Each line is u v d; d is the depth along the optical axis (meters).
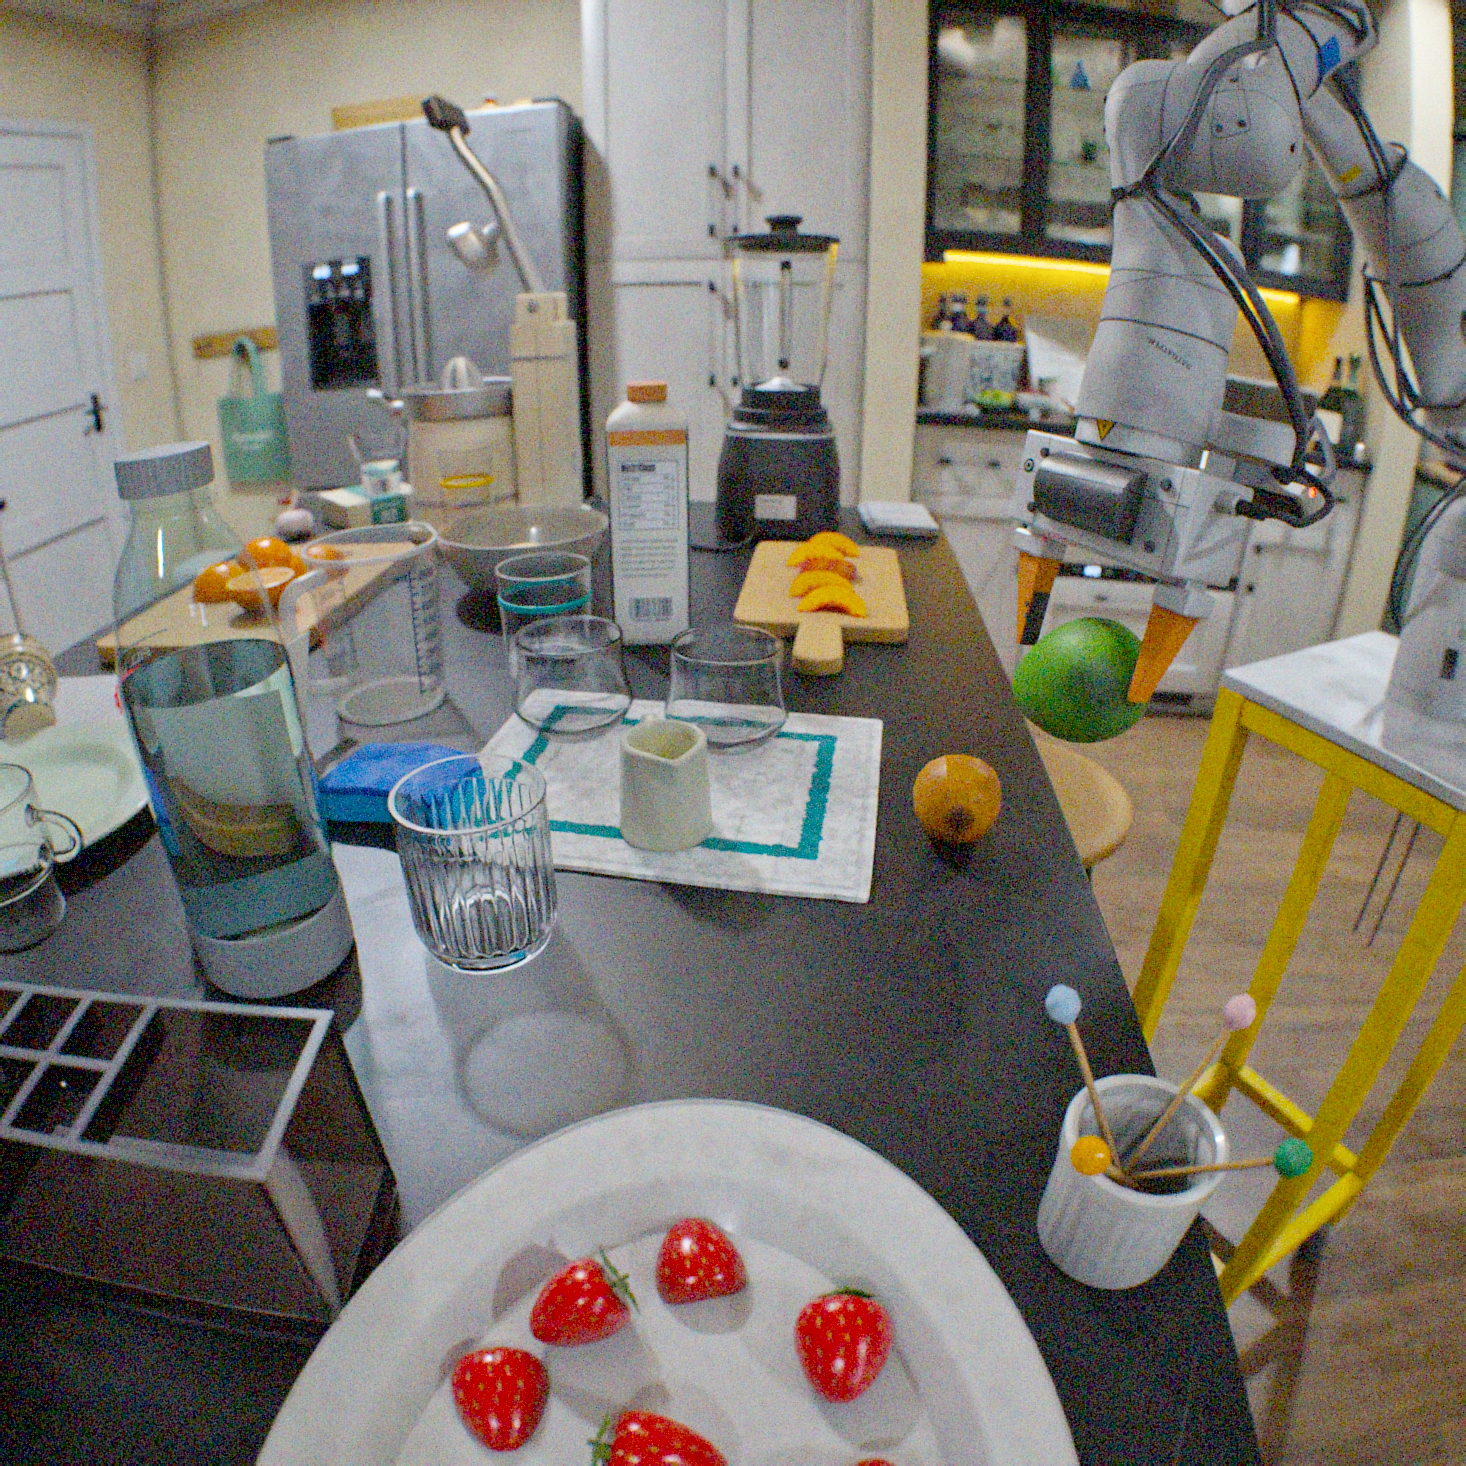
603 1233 0.320
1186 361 0.397
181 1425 0.241
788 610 0.911
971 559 2.706
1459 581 0.702
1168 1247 0.290
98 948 0.468
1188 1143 0.307
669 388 2.579
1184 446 0.416
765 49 2.104
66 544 2.841
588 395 2.692
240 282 3.091
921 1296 0.284
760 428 1.146
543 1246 0.310
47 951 0.462
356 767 0.606
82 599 2.958
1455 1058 1.475
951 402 2.580
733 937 0.496
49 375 2.620
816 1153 0.340
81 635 2.971
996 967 0.470
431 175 2.212
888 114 2.109
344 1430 0.234
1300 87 0.387
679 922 0.508
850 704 0.759
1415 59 1.745
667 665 0.832
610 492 0.810
